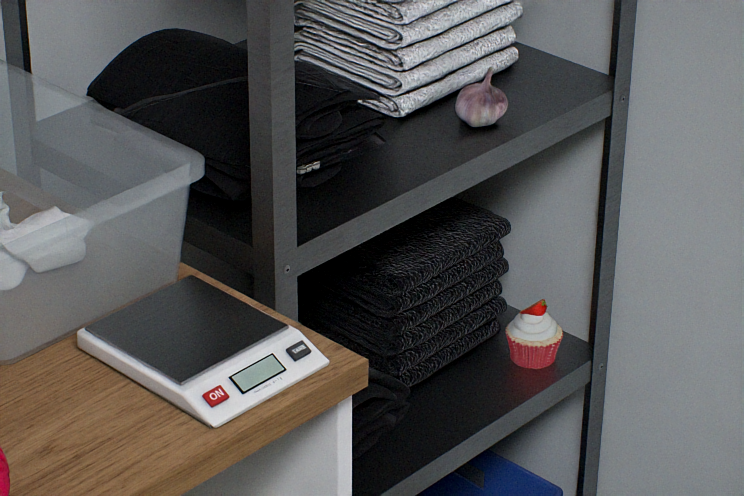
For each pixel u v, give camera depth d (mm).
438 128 2041
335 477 1751
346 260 2210
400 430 2177
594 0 2169
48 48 2030
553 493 2421
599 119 2133
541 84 2140
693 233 2192
